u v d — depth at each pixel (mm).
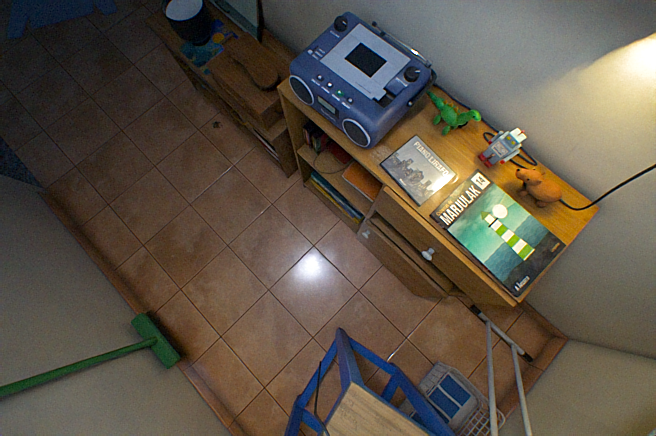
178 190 1546
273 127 1120
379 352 1343
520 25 532
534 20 511
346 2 802
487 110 716
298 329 1373
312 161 1101
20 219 1218
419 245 786
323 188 1393
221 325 1383
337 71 634
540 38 524
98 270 1362
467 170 695
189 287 1427
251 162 1575
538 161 714
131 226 1505
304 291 1413
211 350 1358
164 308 1406
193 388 1242
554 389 1139
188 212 1517
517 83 612
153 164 1584
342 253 1453
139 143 1615
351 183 1034
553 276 1017
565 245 637
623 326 940
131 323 1252
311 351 1349
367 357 1212
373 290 1408
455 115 652
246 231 1487
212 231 1491
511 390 1287
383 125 619
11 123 1657
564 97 565
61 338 929
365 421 571
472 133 717
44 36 1792
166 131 1629
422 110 734
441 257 727
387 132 722
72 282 1164
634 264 732
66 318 1004
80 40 1782
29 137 1634
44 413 729
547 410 1095
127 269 1453
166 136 1622
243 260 1453
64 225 1433
